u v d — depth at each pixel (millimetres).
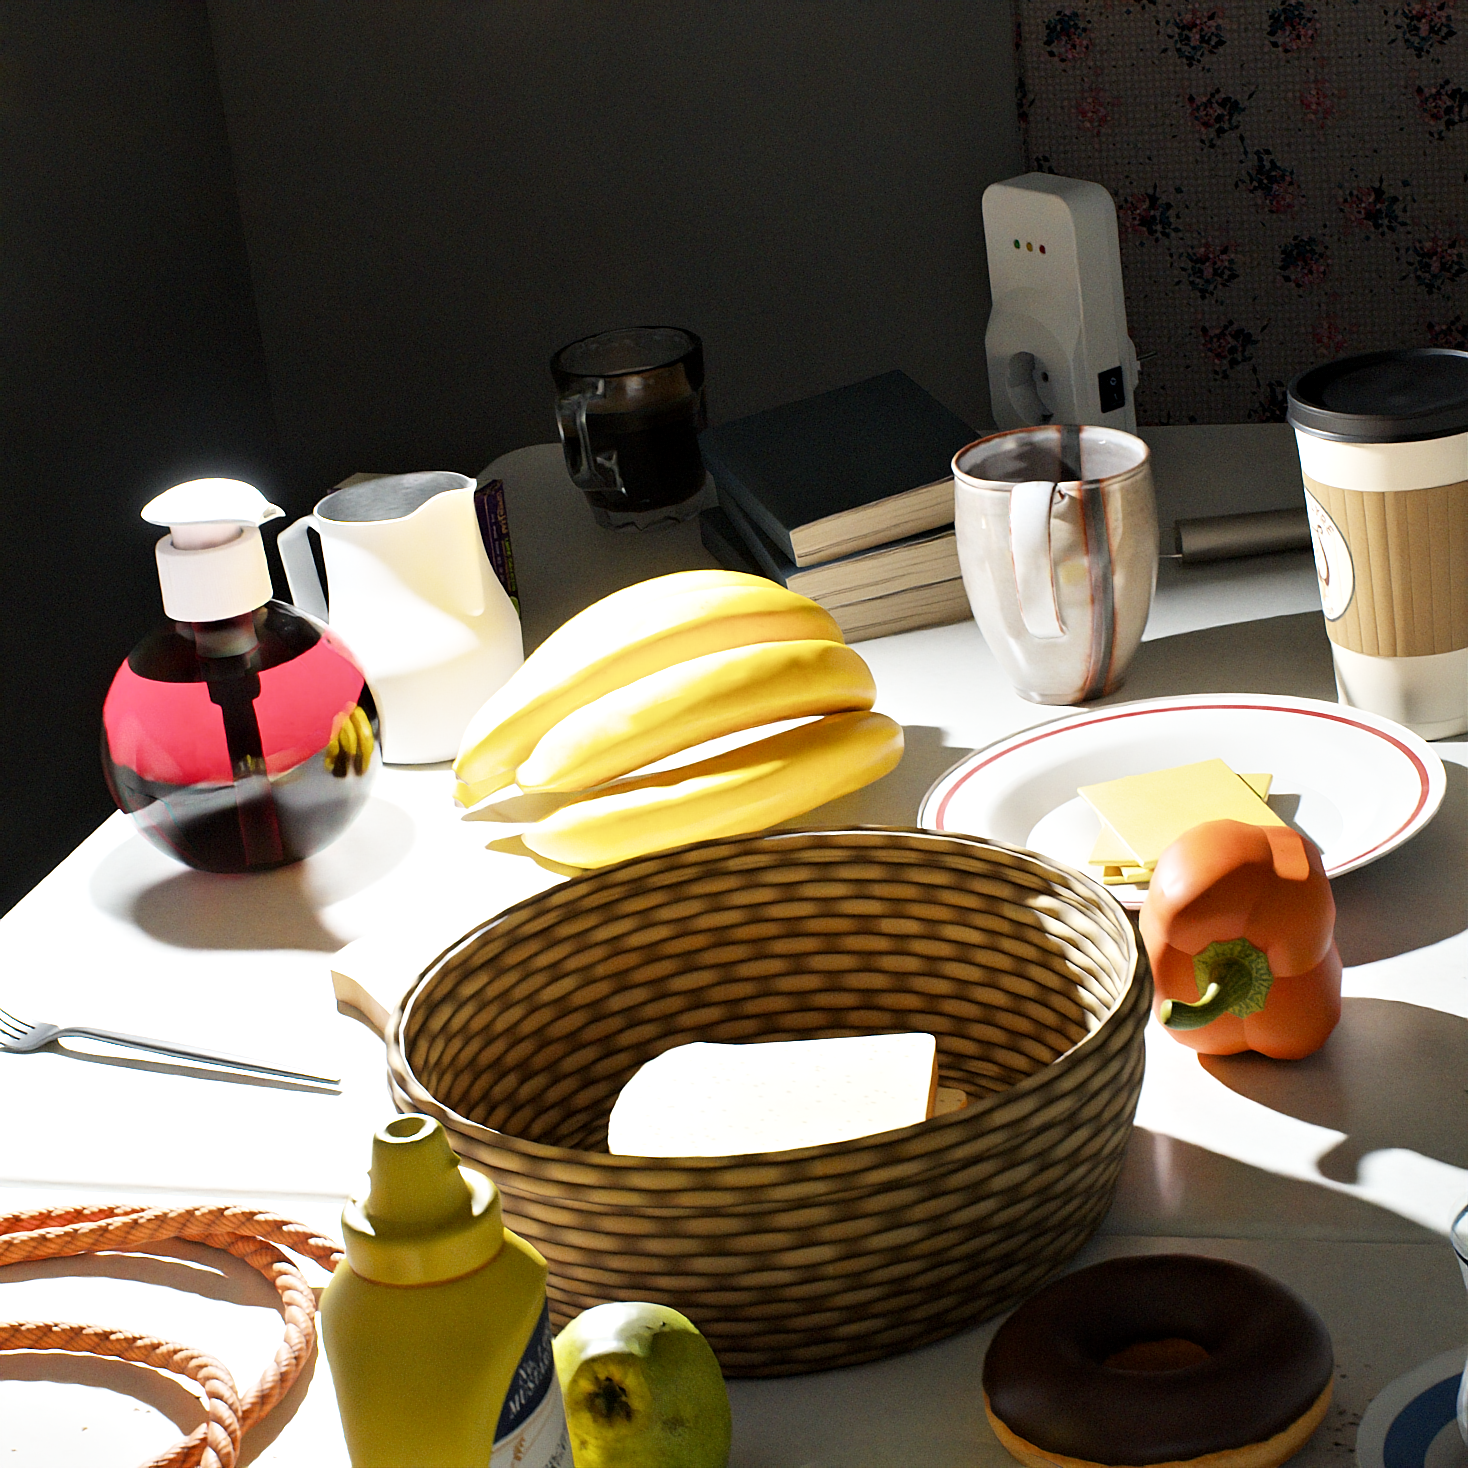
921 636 1777
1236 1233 1231
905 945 1355
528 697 1587
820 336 2639
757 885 1362
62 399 2486
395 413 2761
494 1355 932
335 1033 1457
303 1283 1256
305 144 2701
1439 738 1582
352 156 2694
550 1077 1338
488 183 2670
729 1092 1263
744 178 2611
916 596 1782
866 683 1597
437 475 1730
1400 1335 1155
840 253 2611
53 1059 1467
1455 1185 1236
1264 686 1664
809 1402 1165
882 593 1772
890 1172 1136
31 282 2446
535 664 1595
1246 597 1770
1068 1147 1177
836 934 1364
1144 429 2027
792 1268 1149
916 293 2605
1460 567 1551
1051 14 2352
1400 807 1476
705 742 1567
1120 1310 1130
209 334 2690
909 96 2553
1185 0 2319
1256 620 1741
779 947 1368
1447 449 1527
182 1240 1315
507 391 2728
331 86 2678
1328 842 1488
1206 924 1306
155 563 2612
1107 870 1486
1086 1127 1183
